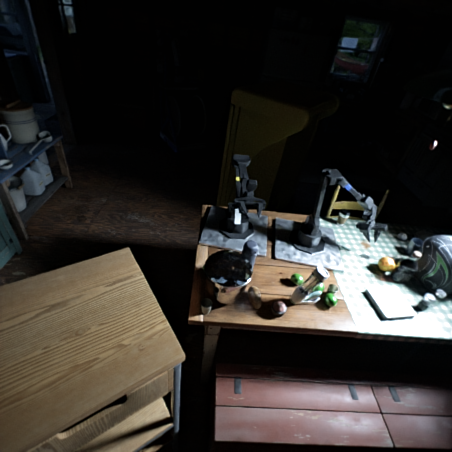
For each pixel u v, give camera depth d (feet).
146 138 14.492
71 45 11.565
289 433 3.627
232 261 3.742
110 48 15.135
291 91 7.619
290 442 3.551
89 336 2.549
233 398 3.872
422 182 12.265
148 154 13.011
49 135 8.463
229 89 16.458
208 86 16.351
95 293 2.921
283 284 4.373
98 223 8.663
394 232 5.946
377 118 17.548
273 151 7.396
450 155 10.955
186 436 4.652
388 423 3.872
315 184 12.699
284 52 12.555
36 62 15.597
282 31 12.083
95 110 15.217
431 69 15.234
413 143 13.071
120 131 14.803
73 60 12.536
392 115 17.439
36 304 2.735
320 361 5.998
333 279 4.601
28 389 2.156
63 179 9.459
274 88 7.613
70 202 9.336
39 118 14.817
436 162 11.604
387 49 14.432
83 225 8.503
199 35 14.387
